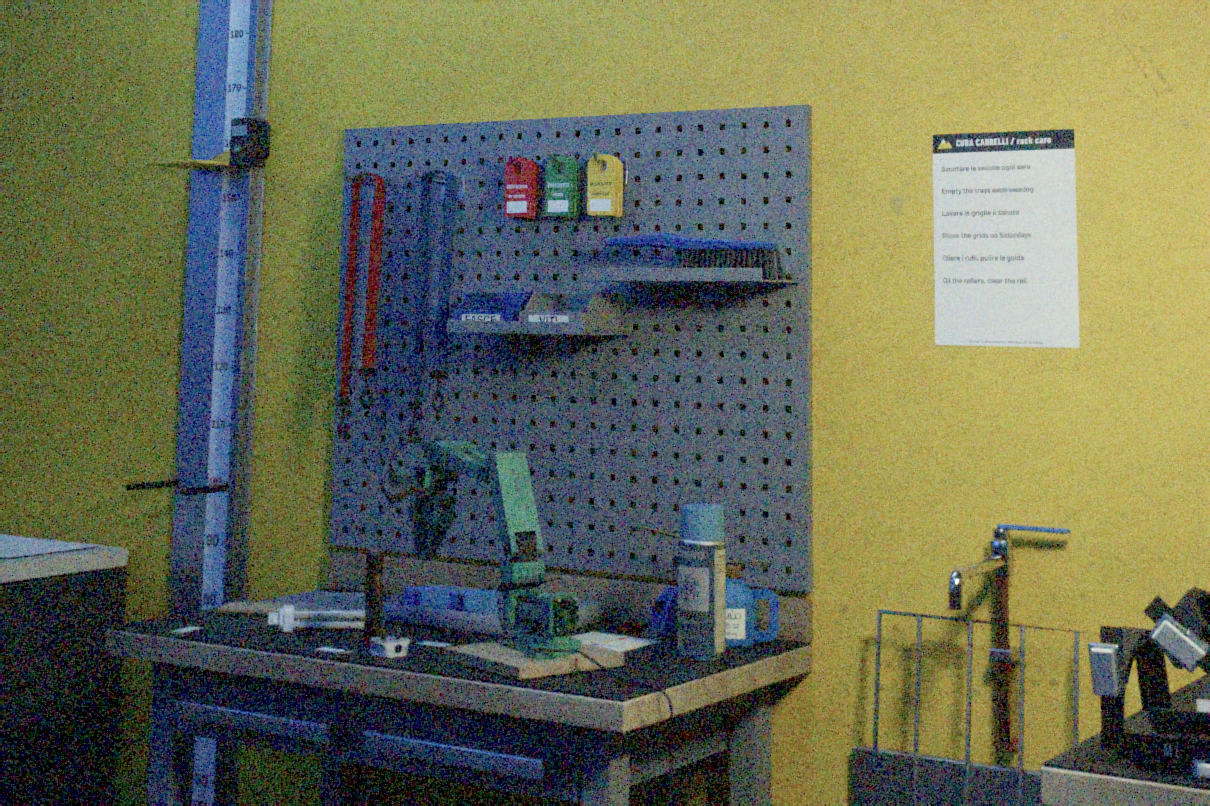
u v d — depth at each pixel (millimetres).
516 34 3138
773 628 2652
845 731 2655
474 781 2439
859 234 2754
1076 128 2603
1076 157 2597
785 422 2757
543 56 3102
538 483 2969
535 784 2390
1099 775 1826
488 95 3150
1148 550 2469
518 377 3018
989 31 2692
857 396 2719
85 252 3608
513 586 2525
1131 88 2570
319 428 3240
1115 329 2534
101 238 3591
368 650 2589
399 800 3041
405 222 3186
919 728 2599
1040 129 2630
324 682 2528
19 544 3411
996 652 2512
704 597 2545
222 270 3402
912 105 2739
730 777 2657
